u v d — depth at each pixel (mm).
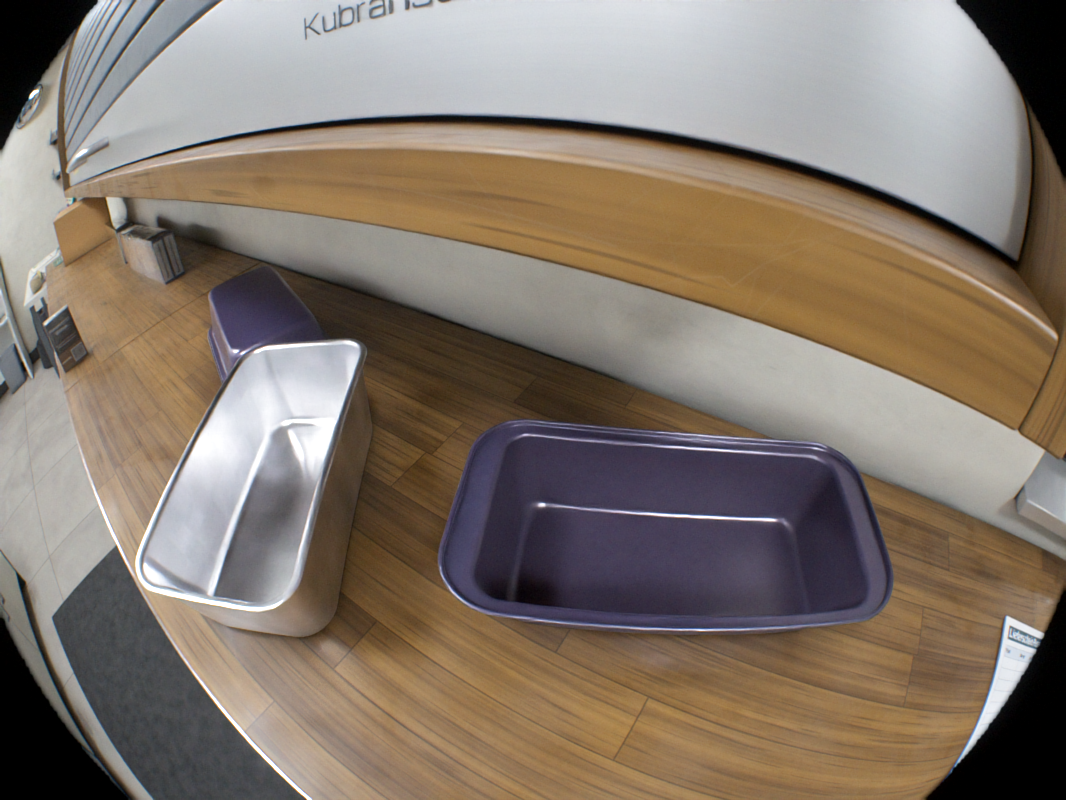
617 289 380
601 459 291
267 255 674
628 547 286
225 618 207
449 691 214
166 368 447
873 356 55
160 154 221
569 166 67
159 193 168
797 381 331
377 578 268
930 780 93
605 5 66
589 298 401
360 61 100
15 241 1622
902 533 270
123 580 1052
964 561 234
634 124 79
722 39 60
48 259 1545
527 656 231
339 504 270
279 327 388
